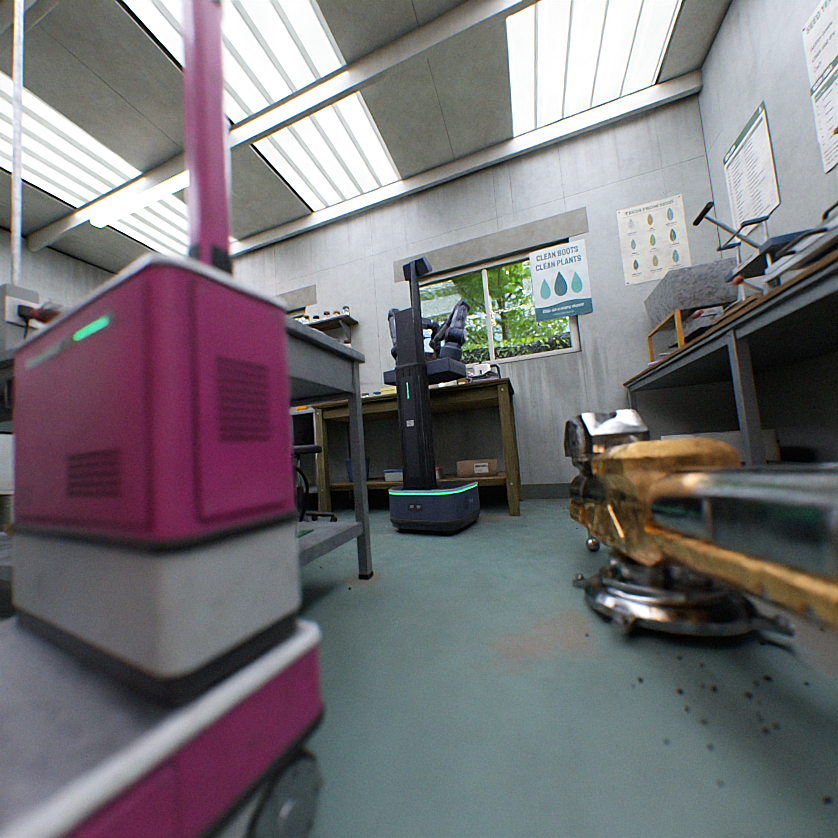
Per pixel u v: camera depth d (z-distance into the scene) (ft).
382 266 11.005
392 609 3.376
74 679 1.234
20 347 1.793
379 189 10.844
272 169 10.077
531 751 1.719
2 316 3.632
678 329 6.431
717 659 2.292
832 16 4.769
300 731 1.328
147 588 1.100
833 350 5.021
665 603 2.591
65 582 1.430
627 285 8.542
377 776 1.649
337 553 5.449
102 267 13.958
